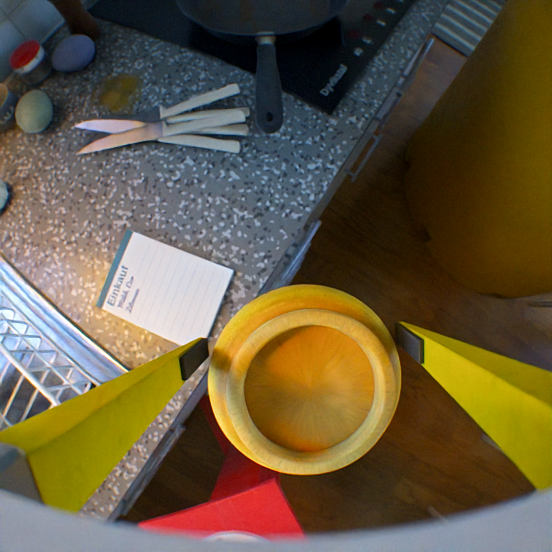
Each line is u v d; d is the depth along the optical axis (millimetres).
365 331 118
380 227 1334
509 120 641
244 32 444
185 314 387
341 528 1150
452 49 1476
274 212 410
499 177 751
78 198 422
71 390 387
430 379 1235
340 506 1167
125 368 383
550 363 1218
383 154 1382
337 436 123
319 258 1321
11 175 433
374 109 429
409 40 450
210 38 450
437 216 1131
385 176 1366
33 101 391
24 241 416
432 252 1290
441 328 1265
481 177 822
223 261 403
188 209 414
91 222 416
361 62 436
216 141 416
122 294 392
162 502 1186
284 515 385
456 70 1452
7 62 439
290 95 435
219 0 459
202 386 891
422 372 1241
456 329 1262
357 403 125
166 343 390
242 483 550
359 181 1365
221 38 442
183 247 407
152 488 1196
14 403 385
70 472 52
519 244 815
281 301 133
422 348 109
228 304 395
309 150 422
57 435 52
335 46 442
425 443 1195
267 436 124
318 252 1325
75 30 427
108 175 425
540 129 557
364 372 126
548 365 1217
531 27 482
